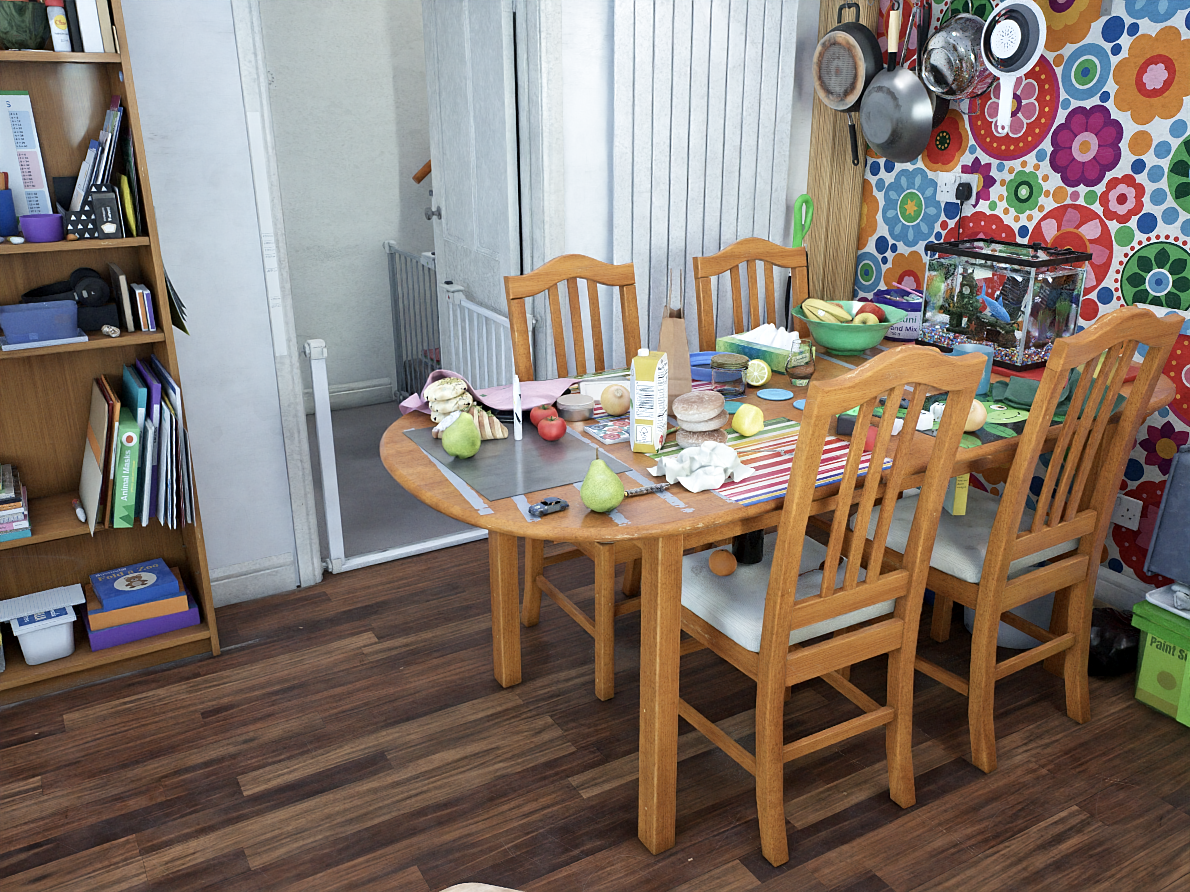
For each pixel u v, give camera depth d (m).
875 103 2.973
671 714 1.907
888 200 3.378
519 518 1.700
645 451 1.993
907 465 1.933
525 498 1.782
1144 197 2.644
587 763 2.270
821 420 1.646
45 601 2.586
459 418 1.953
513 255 3.291
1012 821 2.095
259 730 2.395
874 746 2.327
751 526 1.925
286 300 2.805
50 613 2.543
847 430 2.086
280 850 2.022
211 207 2.651
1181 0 2.490
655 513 1.717
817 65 3.218
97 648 2.593
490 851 2.014
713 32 3.161
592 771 2.244
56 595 2.616
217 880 1.950
